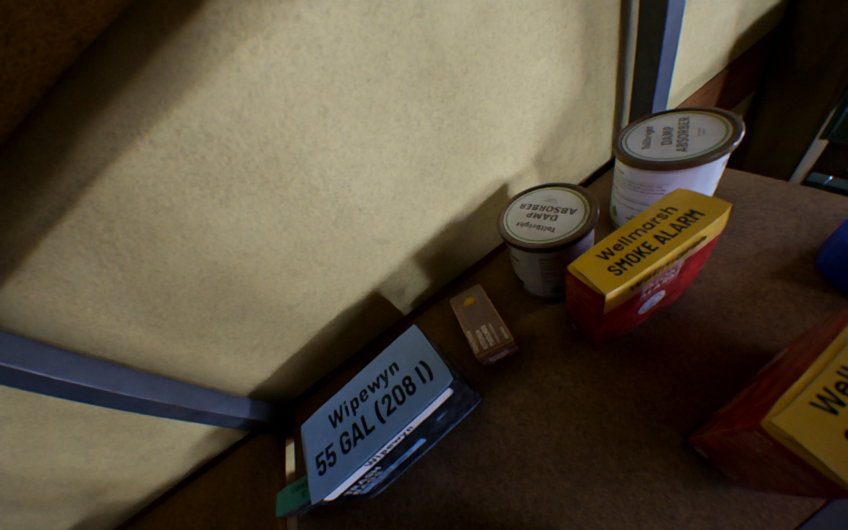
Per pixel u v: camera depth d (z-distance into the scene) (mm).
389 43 236
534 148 375
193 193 243
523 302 380
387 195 327
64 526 461
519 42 280
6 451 313
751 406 143
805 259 239
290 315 376
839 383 111
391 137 287
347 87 243
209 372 378
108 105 185
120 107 189
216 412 361
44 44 124
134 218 234
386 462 273
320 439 287
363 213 328
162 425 403
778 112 515
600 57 329
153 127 204
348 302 407
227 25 188
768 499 171
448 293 464
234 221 272
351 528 311
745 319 241
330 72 231
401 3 221
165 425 406
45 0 105
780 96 497
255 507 396
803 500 161
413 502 296
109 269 249
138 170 215
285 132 245
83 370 261
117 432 374
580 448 252
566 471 246
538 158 389
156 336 311
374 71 244
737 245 280
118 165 208
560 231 273
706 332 252
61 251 223
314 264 343
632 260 203
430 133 302
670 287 245
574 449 254
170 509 486
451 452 309
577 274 221
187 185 237
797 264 241
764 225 276
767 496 172
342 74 236
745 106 546
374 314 448
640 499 209
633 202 314
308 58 219
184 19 177
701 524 183
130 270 257
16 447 316
